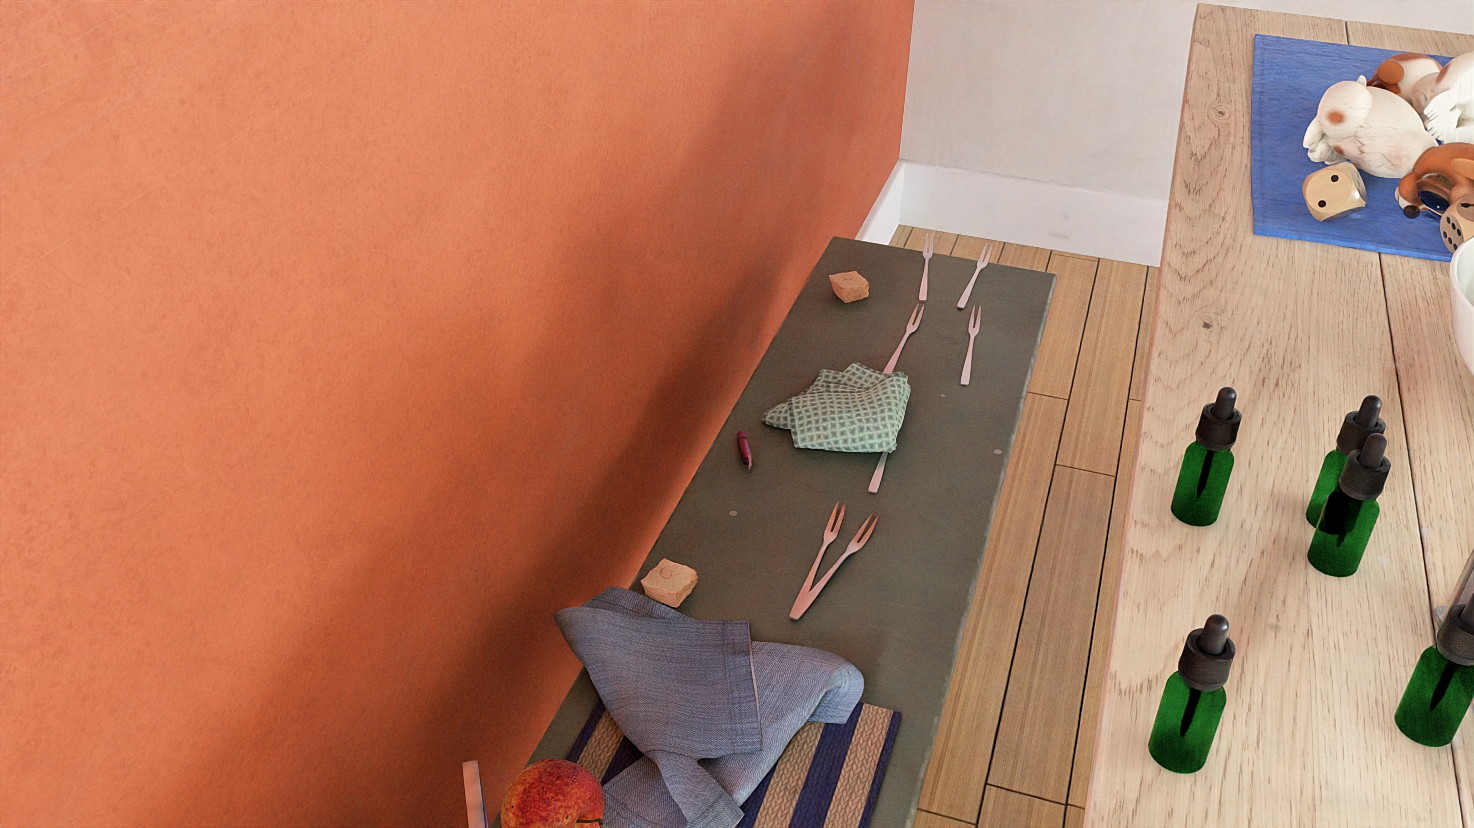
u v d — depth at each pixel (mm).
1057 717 1683
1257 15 1602
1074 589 1878
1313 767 660
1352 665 718
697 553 1248
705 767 1028
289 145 741
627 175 1254
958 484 1342
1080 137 2582
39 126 569
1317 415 912
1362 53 1488
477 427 1048
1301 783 652
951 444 1397
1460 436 895
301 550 836
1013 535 1972
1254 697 698
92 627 664
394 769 1027
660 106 1304
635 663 1104
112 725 694
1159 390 933
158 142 640
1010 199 2681
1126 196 2603
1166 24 2416
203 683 764
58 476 621
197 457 718
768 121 1699
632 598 1191
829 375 1468
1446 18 2266
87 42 585
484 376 1042
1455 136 1184
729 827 969
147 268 651
